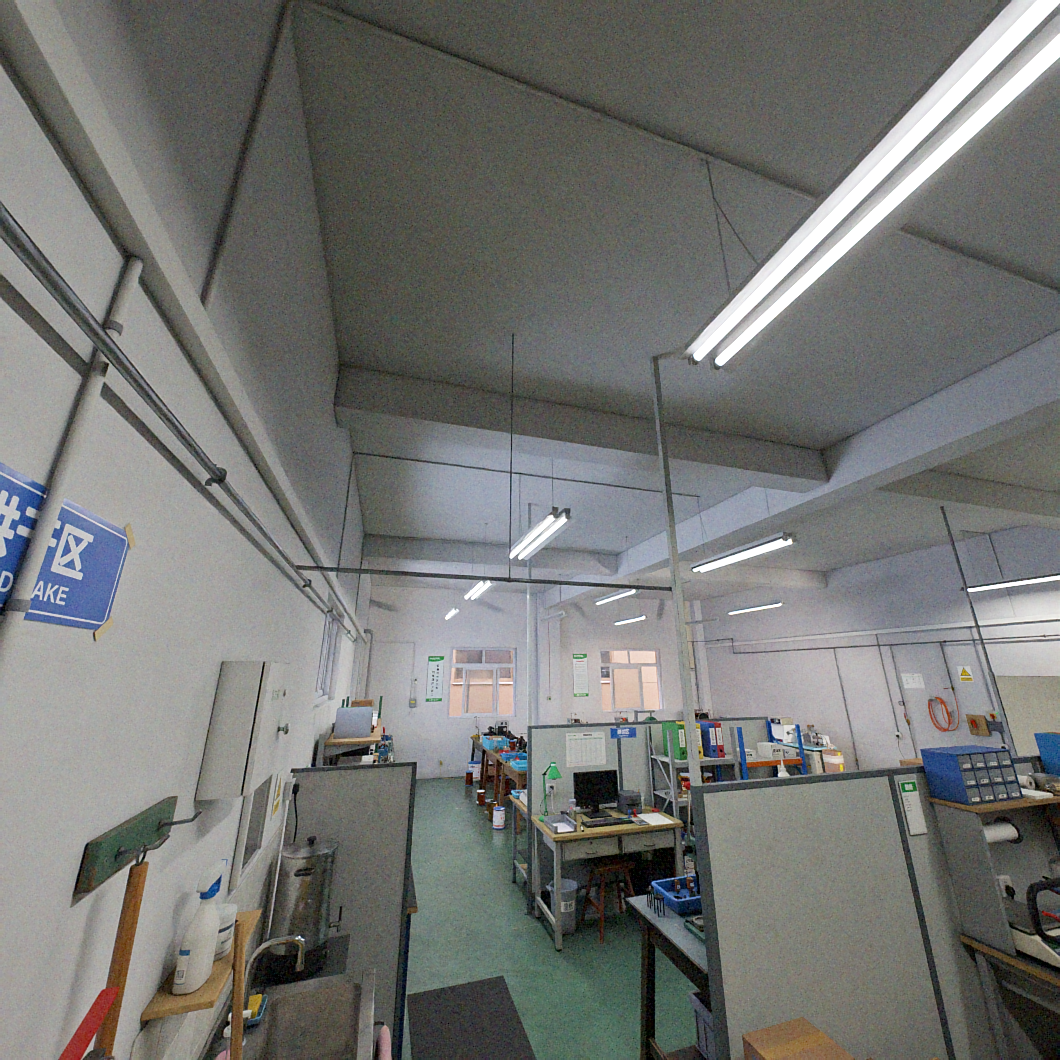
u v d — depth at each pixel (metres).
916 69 1.438
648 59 1.412
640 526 5.922
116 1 0.619
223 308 1.050
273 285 1.392
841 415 3.376
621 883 4.493
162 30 0.726
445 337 2.578
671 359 2.766
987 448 3.884
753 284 1.264
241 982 1.122
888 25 1.340
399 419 2.845
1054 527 5.030
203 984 1.060
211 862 1.324
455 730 9.415
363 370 2.828
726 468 3.545
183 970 1.036
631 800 4.180
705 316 2.433
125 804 0.832
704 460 3.466
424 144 1.637
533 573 8.690
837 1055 1.618
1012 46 0.776
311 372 2.030
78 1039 0.593
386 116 1.554
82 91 0.521
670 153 1.668
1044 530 5.735
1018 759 2.672
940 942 2.172
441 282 2.215
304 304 1.791
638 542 6.649
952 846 2.264
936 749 2.417
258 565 1.509
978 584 5.852
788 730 7.965
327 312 2.262
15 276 0.504
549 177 1.748
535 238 1.993
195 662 1.080
